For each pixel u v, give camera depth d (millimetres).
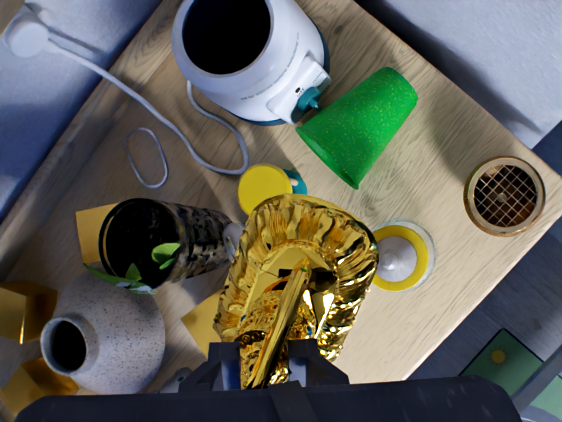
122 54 572
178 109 620
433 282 575
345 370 596
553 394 1395
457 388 232
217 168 608
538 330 1402
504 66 499
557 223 1381
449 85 565
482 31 462
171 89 621
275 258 336
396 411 219
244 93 480
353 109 517
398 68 573
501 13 395
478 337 1431
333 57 586
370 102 519
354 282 350
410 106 537
